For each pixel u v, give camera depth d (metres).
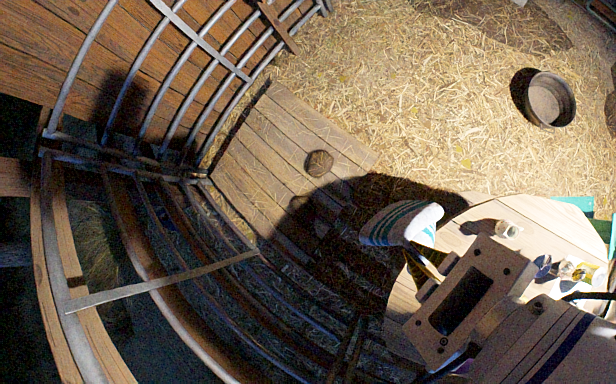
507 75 1.477
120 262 0.652
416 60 1.485
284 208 1.104
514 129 1.366
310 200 1.109
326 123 1.252
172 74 0.699
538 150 1.328
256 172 1.152
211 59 0.969
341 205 1.140
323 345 0.925
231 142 1.196
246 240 0.977
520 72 1.489
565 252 0.597
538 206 0.646
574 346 0.065
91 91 0.289
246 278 1.024
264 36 1.167
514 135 1.355
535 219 0.633
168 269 0.851
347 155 1.204
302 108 1.274
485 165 1.297
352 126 1.343
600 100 1.458
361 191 1.236
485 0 1.681
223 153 1.257
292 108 1.272
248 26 1.014
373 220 0.369
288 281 0.926
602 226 0.869
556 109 1.411
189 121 0.990
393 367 0.679
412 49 1.509
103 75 0.339
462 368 0.431
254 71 1.344
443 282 0.185
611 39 1.671
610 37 1.678
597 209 1.214
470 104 1.405
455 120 1.372
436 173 1.278
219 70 1.062
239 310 0.936
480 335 0.115
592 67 1.546
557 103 1.425
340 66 1.459
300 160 1.185
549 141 1.349
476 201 1.198
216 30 0.904
